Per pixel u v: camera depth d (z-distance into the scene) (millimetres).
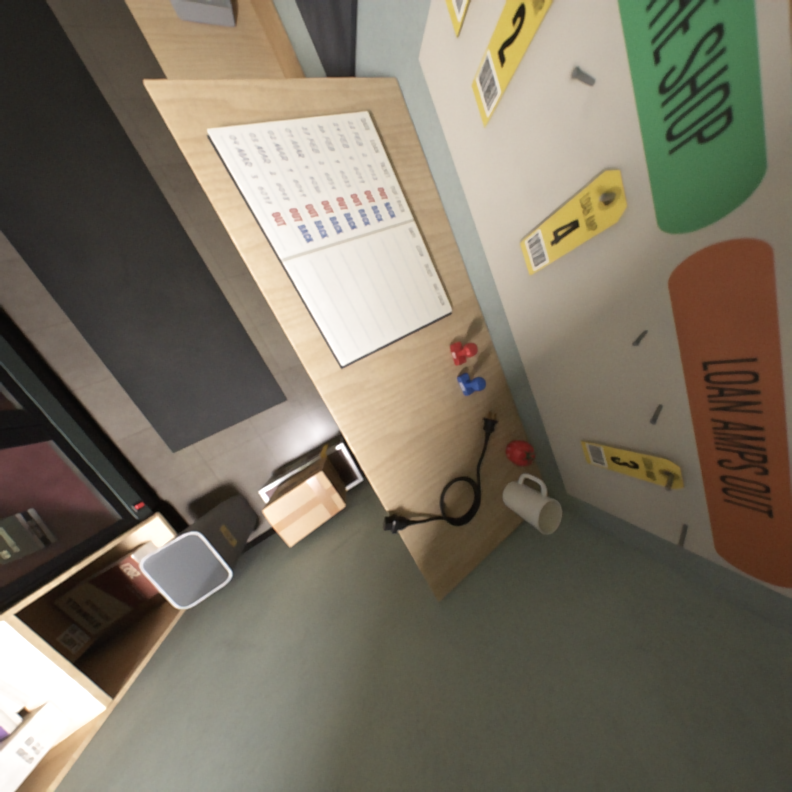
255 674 487
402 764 291
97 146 868
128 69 893
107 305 896
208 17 626
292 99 307
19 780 453
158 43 601
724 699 236
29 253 816
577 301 274
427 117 347
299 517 834
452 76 278
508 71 220
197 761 392
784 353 167
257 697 443
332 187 318
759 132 138
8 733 477
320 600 590
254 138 282
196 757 398
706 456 235
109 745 488
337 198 321
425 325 394
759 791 194
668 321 213
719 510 248
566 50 190
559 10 183
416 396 396
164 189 947
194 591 801
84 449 796
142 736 474
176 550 819
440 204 398
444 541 431
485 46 236
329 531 874
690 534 287
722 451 223
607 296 245
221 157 279
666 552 340
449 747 286
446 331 414
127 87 894
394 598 503
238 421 1075
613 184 195
